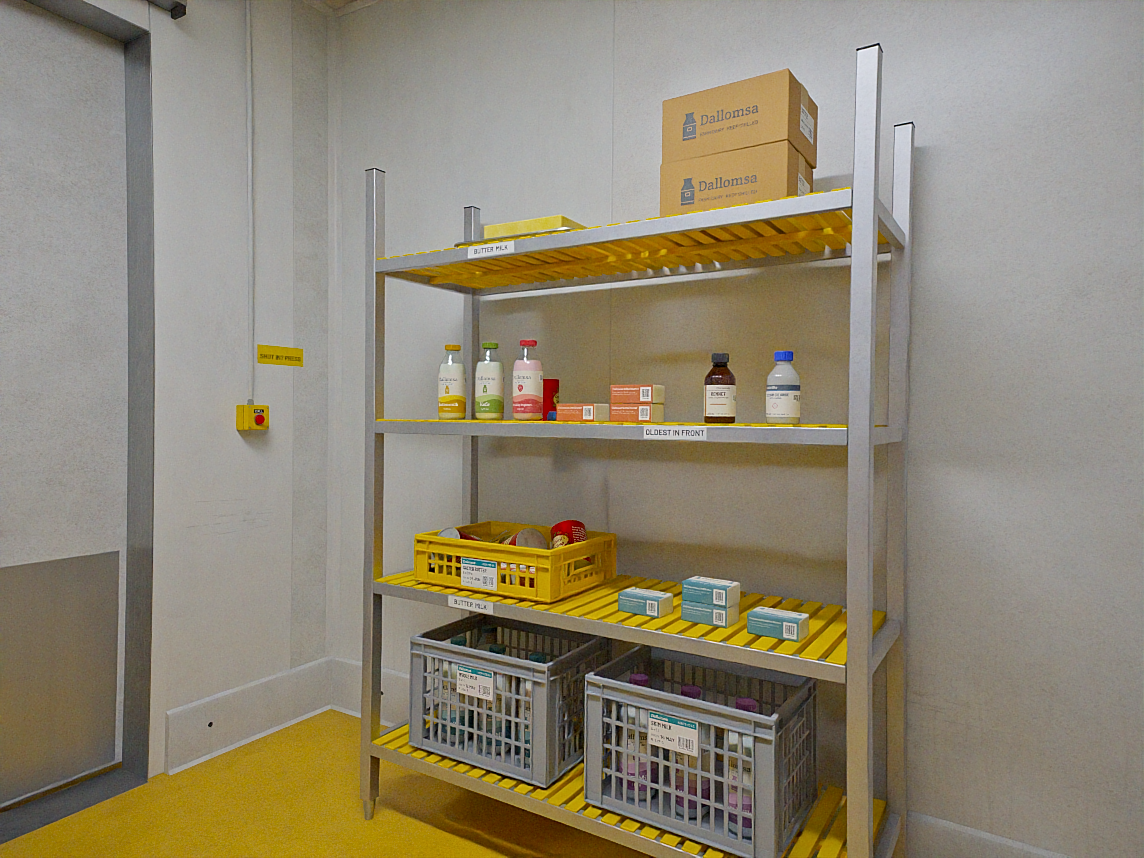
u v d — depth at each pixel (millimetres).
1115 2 1444
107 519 2113
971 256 1563
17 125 1931
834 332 1708
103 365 2099
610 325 2022
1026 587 1514
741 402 1824
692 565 1894
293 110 2458
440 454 2349
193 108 2175
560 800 1583
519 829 1838
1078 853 1477
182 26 2149
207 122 2210
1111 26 1446
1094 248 1456
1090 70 1462
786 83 1394
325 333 2569
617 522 2010
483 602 1669
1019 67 1522
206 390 2211
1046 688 1499
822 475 1722
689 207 1494
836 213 1361
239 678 2318
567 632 1925
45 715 1998
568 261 1776
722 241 1603
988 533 1548
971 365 1563
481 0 2254
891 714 1569
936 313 1597
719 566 1856
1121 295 1434
